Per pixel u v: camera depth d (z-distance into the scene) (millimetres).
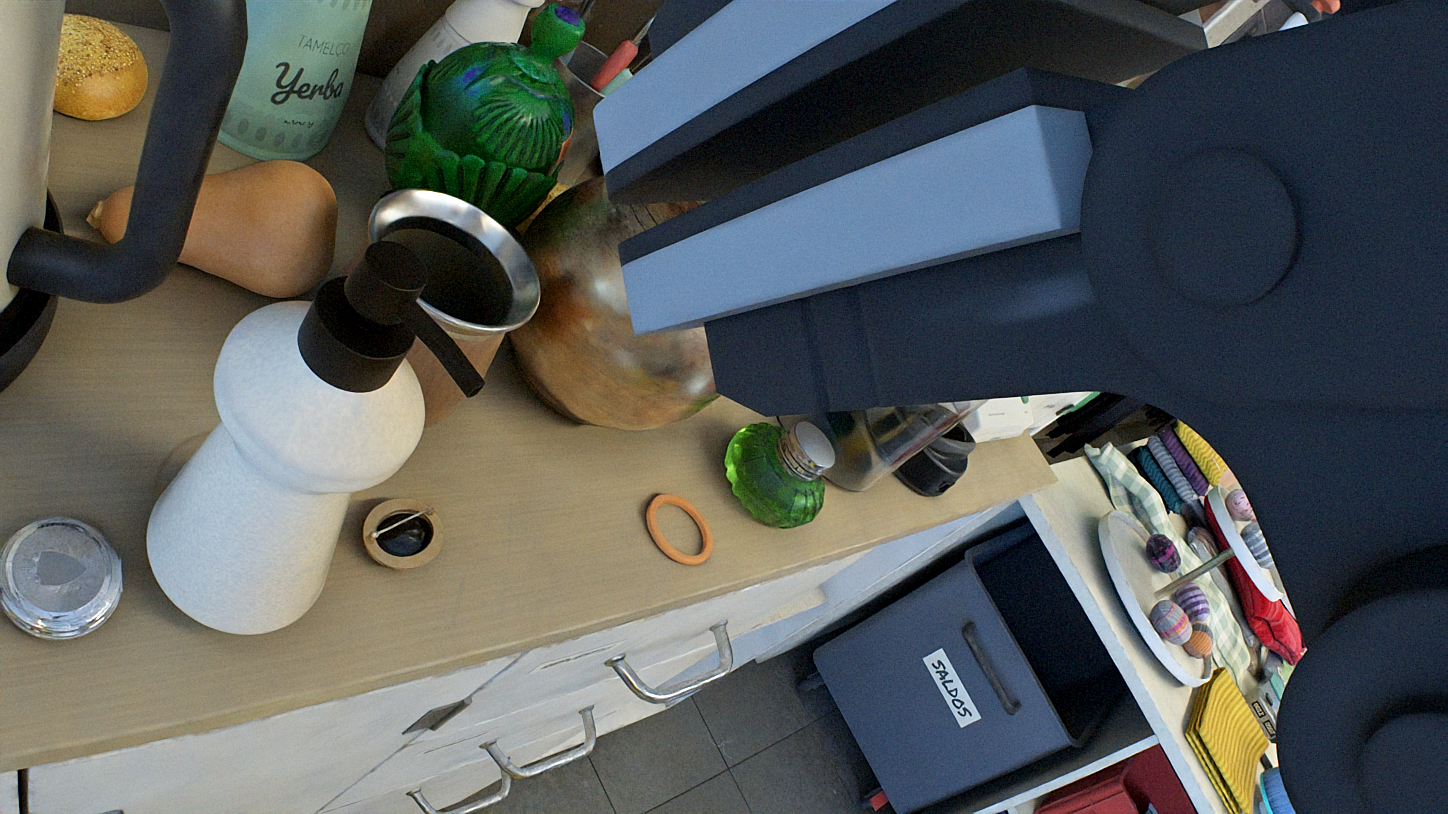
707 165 55
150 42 439
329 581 336
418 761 581
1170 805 1537
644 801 1421
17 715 222
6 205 232
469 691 430
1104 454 1759
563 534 441
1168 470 1898
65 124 364
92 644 253
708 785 1533
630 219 422
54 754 228
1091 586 1354
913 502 724
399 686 354
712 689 1694
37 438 278
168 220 249
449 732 527
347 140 513
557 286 424
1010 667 1500
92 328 320
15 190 234
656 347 425
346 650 322
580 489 470
